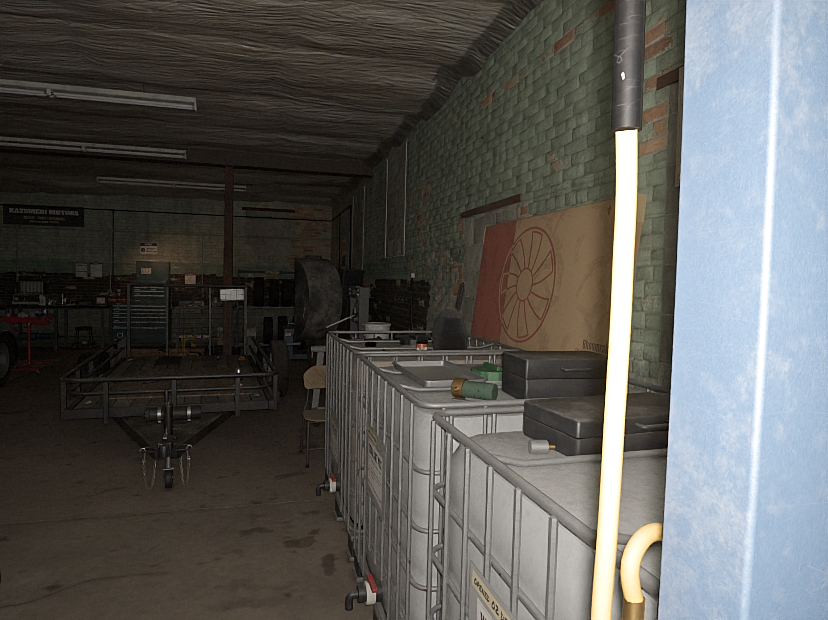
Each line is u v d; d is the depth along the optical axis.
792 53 0.289
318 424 5.680
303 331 6.672
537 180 3.258
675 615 0.352
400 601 1.984
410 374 2.270
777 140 0.289
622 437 0.396
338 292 6.766
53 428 5.311
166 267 11.741
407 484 1.896
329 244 12.722
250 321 12.324
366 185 8.571
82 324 11.386
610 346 0.398
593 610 0.403
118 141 7.108
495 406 1.750
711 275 0.328
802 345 0.302
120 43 3.982
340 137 6.651
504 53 3.724
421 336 4.025
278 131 6.528
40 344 11.187
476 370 2.329
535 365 1.937
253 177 8.823
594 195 2.697
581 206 2.722
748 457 0.301
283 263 12.457
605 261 2.470
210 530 3.267
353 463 3.049
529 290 3.125
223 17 3.514
